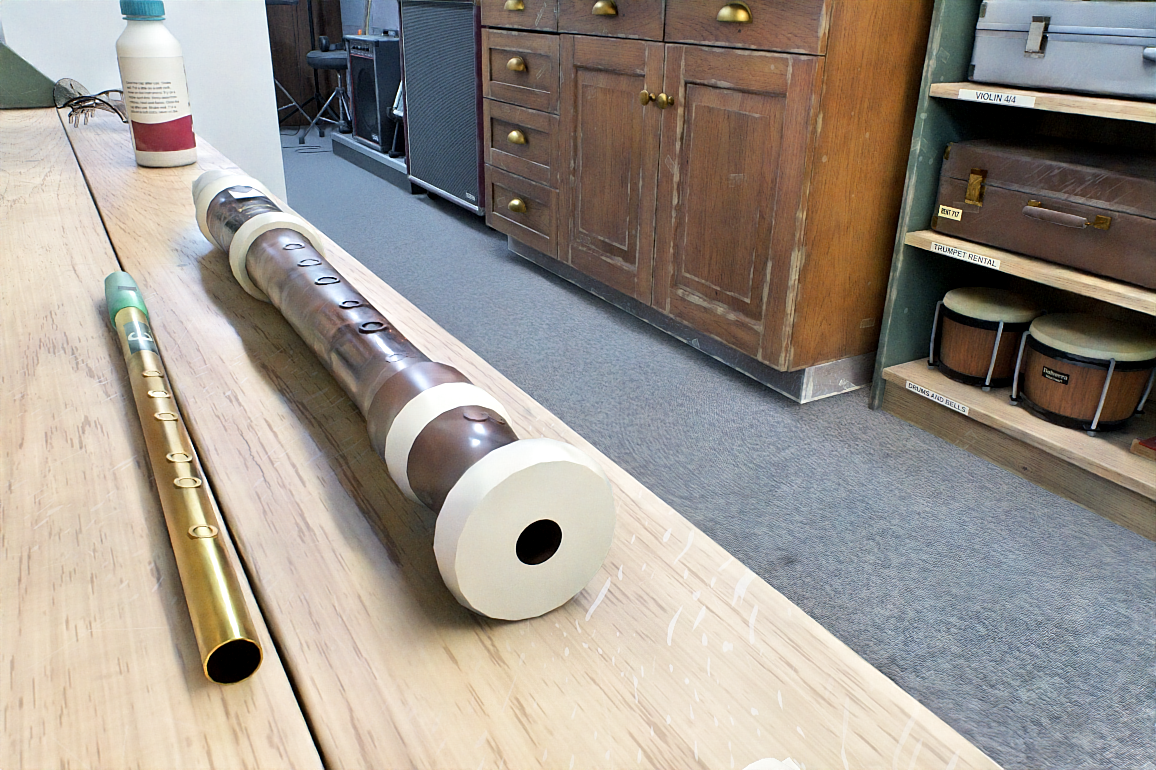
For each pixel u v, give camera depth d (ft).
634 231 7.384
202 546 0.771
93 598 0.771
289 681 0.720
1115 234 4.761
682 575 0.818
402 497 0.935
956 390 5.842
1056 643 4.047
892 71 5.642
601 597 0.786
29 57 4.814
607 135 7.435
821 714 0.663
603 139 7.499
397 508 0.915
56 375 1.209
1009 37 5.095
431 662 0.706
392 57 13.211
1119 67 4.617
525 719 0.652
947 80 5.486
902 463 5.597
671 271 7.016
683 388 6.604
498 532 0.703
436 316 7.964
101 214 2.078
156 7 2.477
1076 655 3.975
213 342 1.333
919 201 5.751
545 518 0.722
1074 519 5.026
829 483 5.347
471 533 0.691
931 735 0.646
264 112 5.566
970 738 3.514
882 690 0.687
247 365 1.254
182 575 0.756
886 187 5.990
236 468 0.985
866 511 5.062
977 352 5.798
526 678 0.691
